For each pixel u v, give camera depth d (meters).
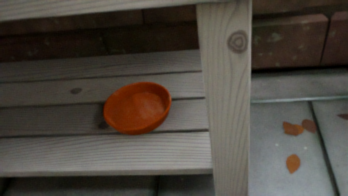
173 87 0.802
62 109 0.799
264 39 0.987
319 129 0.881
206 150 0.653
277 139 0.874
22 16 0.351
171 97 0.777
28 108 0.819
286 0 0.897
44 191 0.857
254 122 0.927
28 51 1.090
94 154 0.684
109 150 0.686
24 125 0.777
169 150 0.665
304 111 0.931
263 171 0.811
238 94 0.414
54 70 0.922
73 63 0.934
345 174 0.775
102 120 0.753
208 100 0.424
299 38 0.976
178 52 0.903
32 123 0.778
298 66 1.050
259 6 0.915
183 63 0.865
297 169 0.798
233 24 0.349
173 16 0.957
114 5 0.334
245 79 0.397
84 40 1.039
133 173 0.652
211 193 0.787
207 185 0.804
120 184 0.841
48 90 0.860
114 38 1.034
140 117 0.732
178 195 0.796
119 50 1.065
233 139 0.471
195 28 0.992
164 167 0.637
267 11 0.923
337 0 0.902
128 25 0.980
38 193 0.855
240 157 0.497
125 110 0.755
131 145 0.688
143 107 0.754
